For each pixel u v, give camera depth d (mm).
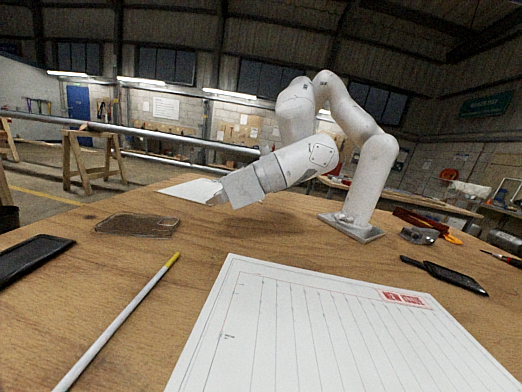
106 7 4104
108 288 189
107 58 4565
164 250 277
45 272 184
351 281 288
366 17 3857
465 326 223
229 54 4422
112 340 141
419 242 514
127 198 440
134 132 1898
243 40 4297
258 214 511
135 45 4317
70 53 4495
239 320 188
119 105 4835
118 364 125
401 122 4643
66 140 1742
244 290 231
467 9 2975
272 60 4304
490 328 222
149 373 126
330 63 4211
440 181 3828
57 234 251
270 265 293
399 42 4076
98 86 4675
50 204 1575
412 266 373
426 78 4304
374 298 256
